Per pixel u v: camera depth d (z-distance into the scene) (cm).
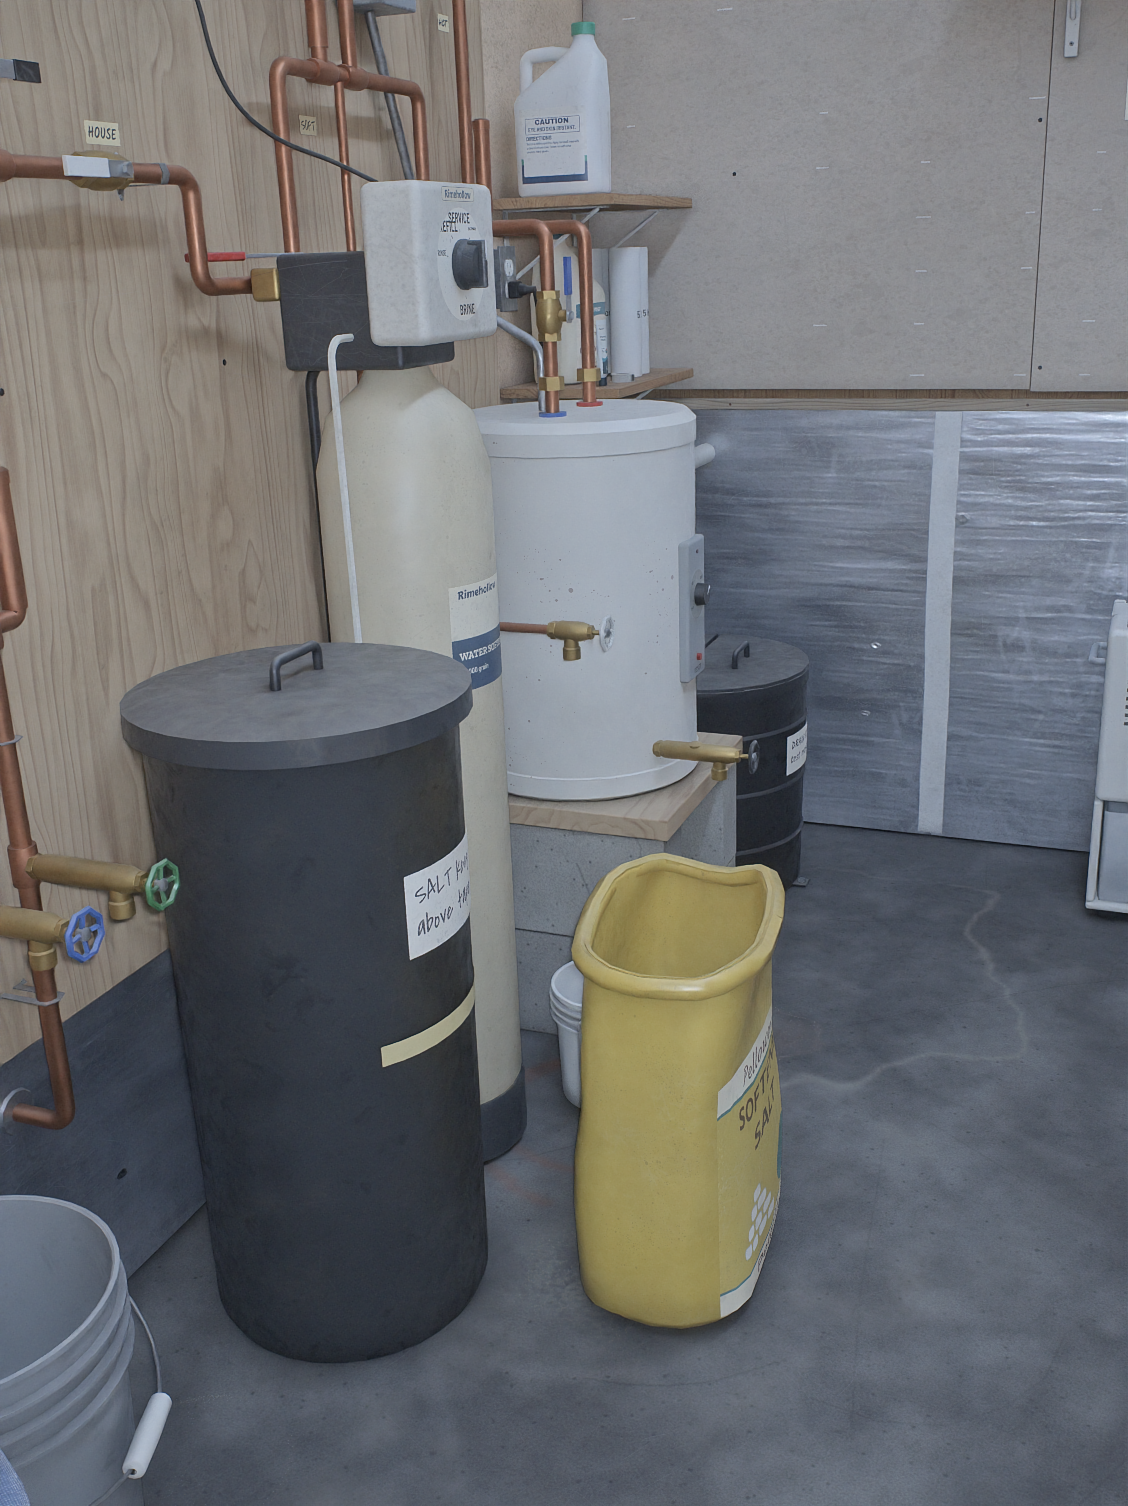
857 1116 221.3
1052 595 298.5
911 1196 202.2
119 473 172.0
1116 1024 244.5
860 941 276.9
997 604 303.1
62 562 164.3
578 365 280.2
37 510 160.0
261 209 193.7
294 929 155.5
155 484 178.3
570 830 233.6
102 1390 133.6
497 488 222.2
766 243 300.8
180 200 178.0
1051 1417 163.4
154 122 172.3
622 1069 167.9
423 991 164.5
